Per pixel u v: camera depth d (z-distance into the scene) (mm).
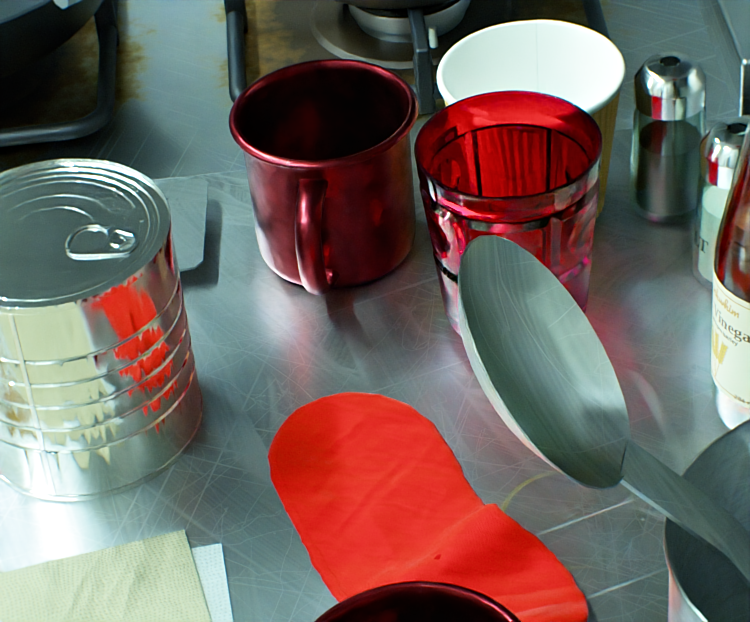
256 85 1037
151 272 894
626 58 1215
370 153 987
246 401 982
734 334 902
